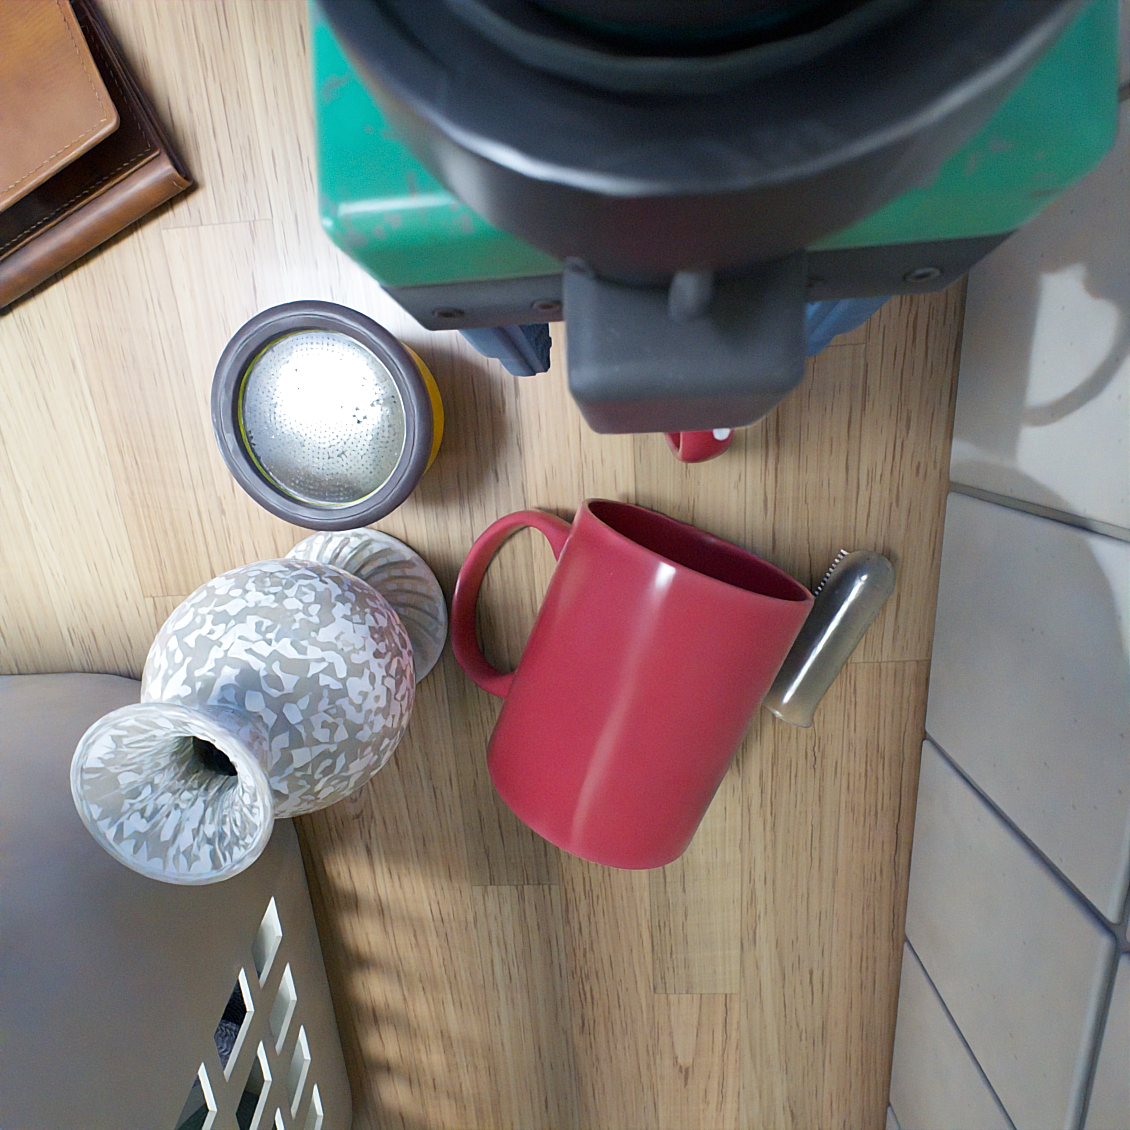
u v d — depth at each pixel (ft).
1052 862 0.622
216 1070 0.665
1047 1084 0.642
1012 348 0.640
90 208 0.718
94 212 0.719
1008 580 0.665
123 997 0.547
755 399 0.230
